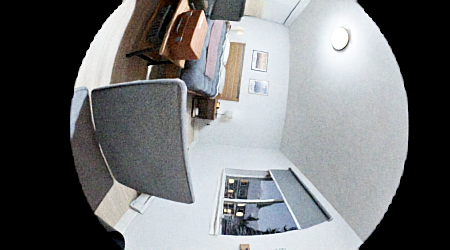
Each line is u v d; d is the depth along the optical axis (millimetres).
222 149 3099
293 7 1939
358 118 981
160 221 760
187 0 612
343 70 1189
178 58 907
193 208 1092
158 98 237
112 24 291
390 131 493
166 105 246
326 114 1652
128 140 261
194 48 780
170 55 759
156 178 317
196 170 1925
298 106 2648
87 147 183
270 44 3056
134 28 558
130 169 298
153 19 617
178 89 245
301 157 2286
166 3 641
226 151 3000
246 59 3115
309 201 1285
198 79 1197
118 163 279
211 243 692
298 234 789
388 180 404
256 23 2912
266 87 3252
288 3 1839
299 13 2087
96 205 156
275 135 3488
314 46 1837
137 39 673
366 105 845
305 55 2243
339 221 794
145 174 313
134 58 745
